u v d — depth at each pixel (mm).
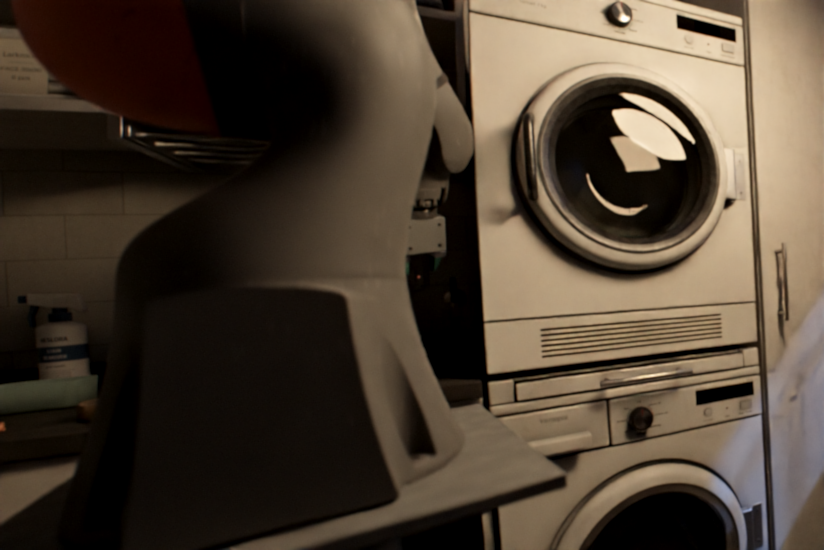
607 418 1035
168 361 248
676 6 1116
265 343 275
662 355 1178
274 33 314
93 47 271
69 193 975
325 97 340
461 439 430
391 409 370
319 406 291
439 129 779
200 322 257
